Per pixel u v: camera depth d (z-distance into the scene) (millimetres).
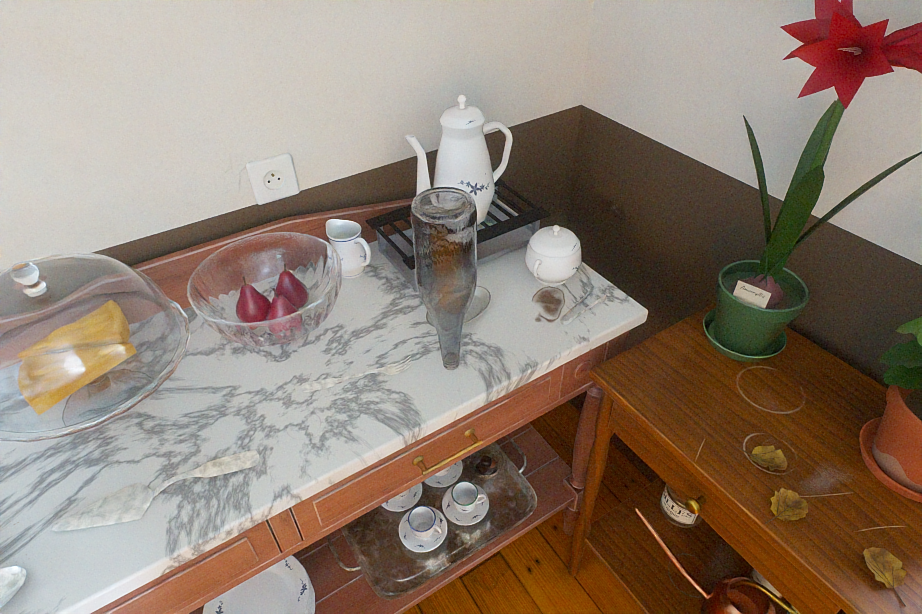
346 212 1159
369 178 1193
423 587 1289
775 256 935
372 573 1310
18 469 838
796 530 803
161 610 810
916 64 727
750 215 1119
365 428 872
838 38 710
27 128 847
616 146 1349
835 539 793
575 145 1464
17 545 753
